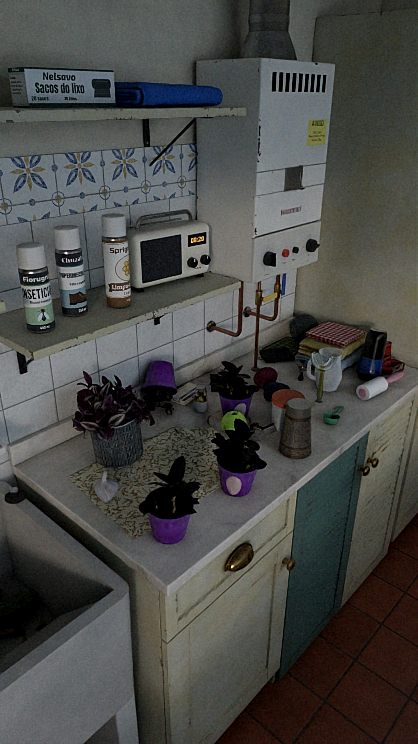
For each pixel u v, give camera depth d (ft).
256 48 4.810
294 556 5.221
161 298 4.609
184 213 4.870
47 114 3.195
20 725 3.272
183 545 3.918
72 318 4.181
